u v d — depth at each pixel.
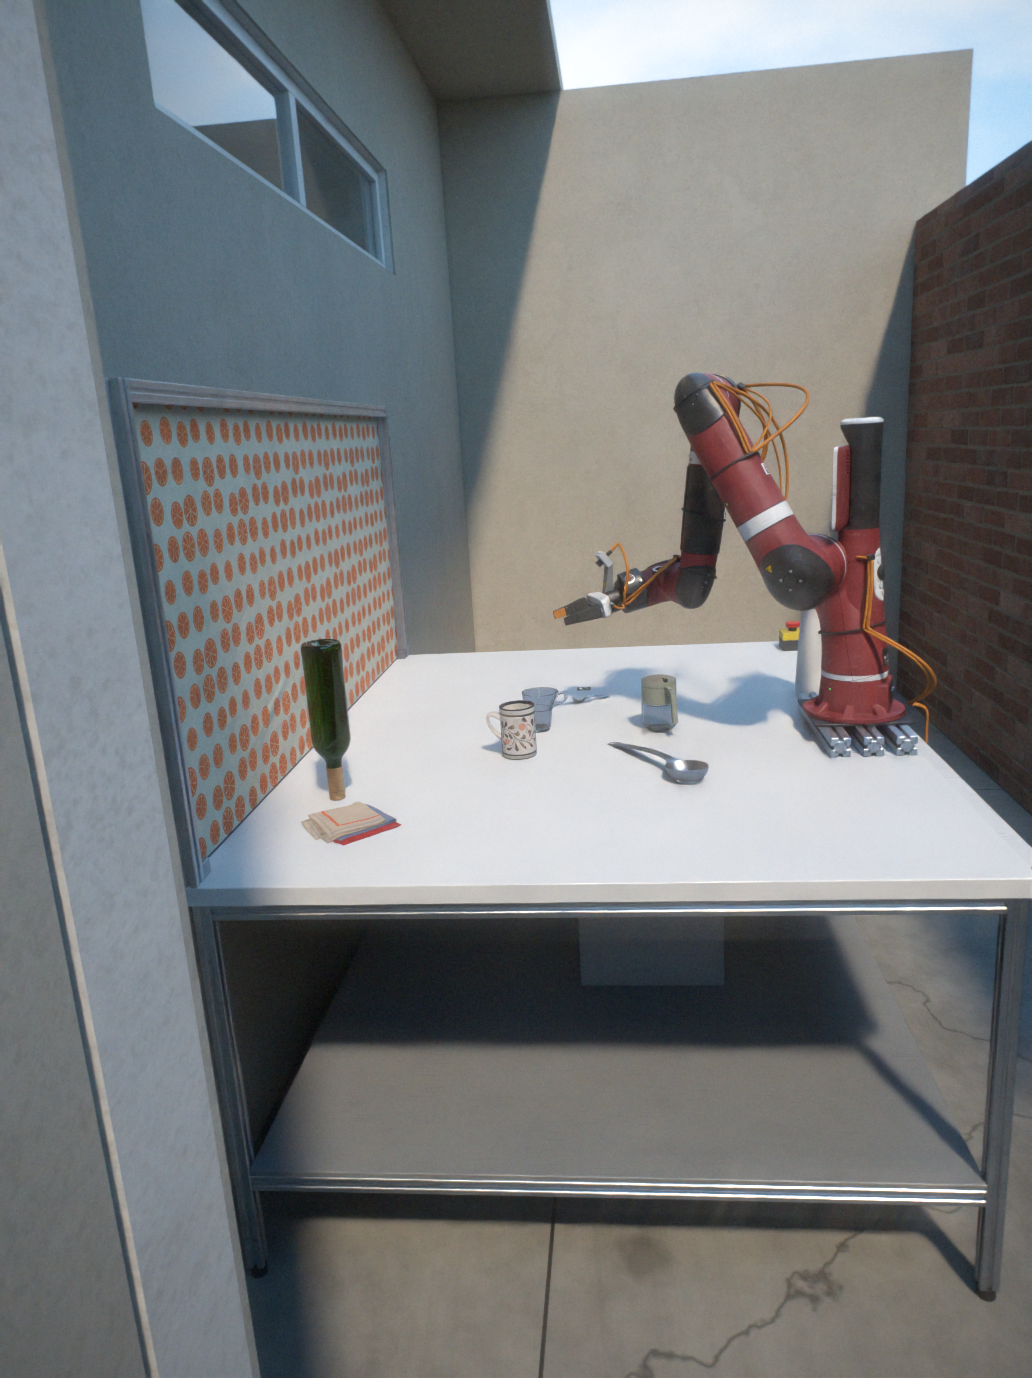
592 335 4.912
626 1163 1.651
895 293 4.729
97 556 0.407
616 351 4.921
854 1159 1.631
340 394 2.911
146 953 0.437
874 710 2.035
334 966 2.677
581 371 4.961
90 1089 0.389
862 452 1.942
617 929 2.145
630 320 4.877
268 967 2.194
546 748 2.130
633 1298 1.660
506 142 4.727
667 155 4.673
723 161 4.656
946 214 4.216
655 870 1.510
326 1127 1.783
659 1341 1.580
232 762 1.773
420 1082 1.892
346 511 2.580
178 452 1.595
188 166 1.912
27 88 0.369
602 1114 1.773
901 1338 1.561
